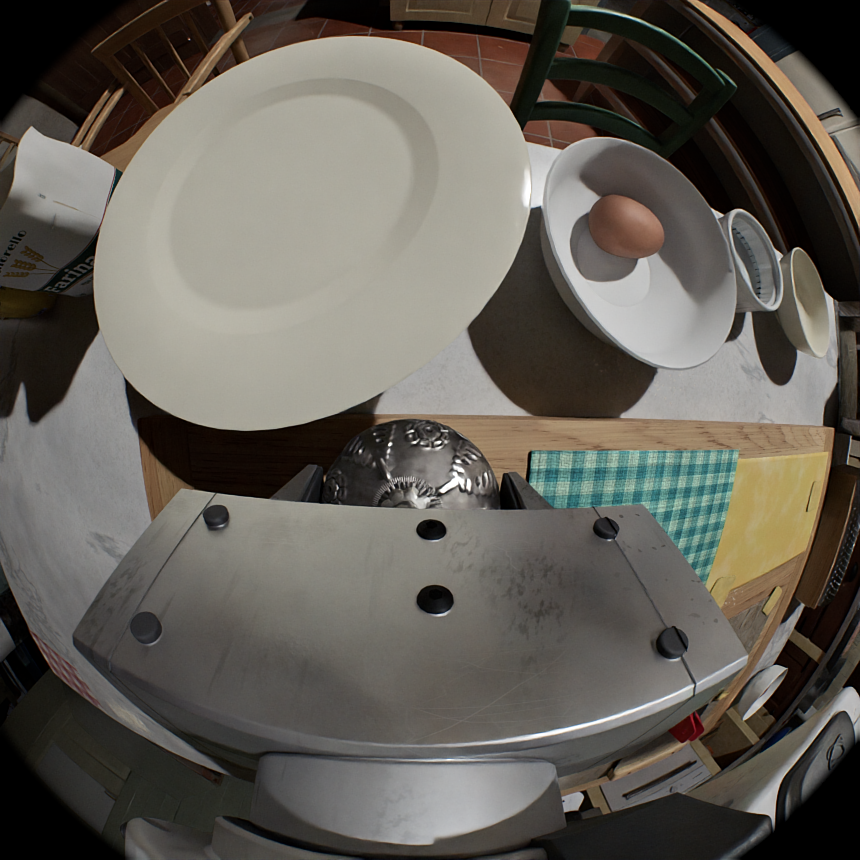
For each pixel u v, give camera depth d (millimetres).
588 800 772
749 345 223
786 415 237
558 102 397
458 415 212
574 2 446
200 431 186
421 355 111
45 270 104
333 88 100
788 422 239
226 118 97
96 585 222
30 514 205
